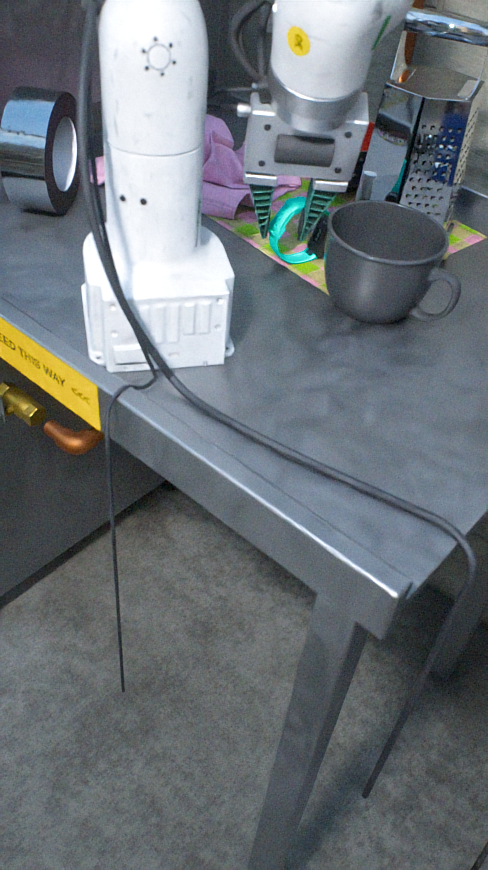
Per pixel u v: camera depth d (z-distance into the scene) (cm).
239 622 147.6
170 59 51.5
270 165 66.5
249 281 77.2
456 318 75.0
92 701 133.6
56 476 130.4
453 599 154.9
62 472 131.1
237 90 60.5
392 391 65.8
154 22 50.0
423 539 53.8
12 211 84.1
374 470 58.6
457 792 126.8
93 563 155.3
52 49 87.7
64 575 152.6
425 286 69.6
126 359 63.6
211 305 62.1
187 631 145.3
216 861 116.3
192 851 117.1
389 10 53.6
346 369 67.6
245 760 128.0
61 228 82.2
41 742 127.6
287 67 56.1
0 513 124.0
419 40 103.5
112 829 118.5
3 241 79.3
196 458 55.4
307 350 69.3
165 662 140.2
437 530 54.6
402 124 75.5
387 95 75.4
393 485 57.5
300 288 76.9
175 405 62.4
